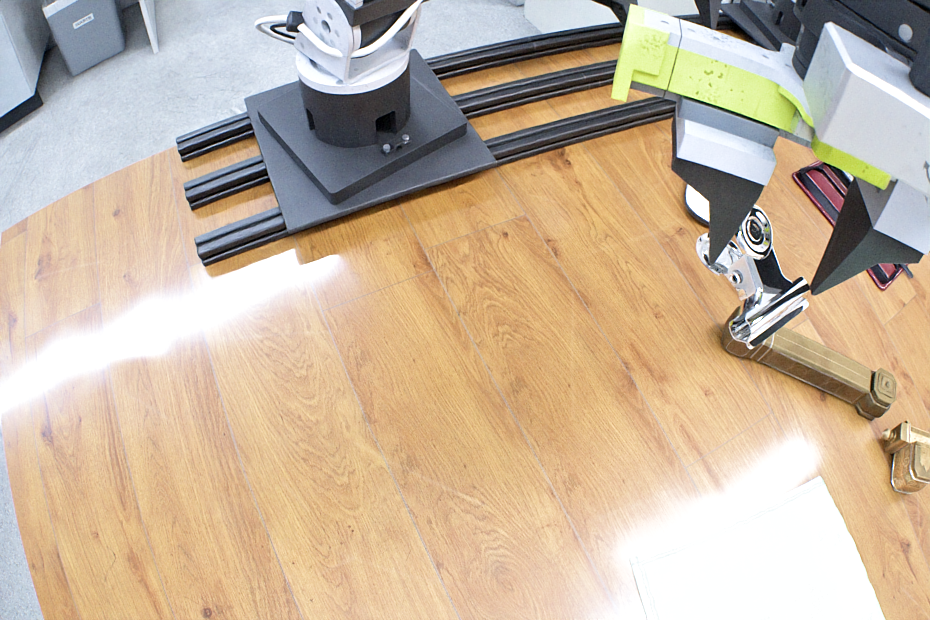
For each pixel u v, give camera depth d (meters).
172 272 0.470
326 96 0.443
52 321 0.439
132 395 0.411
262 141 0.514
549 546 0.371
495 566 0.364
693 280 0.484
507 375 0.435
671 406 0.425
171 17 1.963
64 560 0.334
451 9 1.949
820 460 0.401
